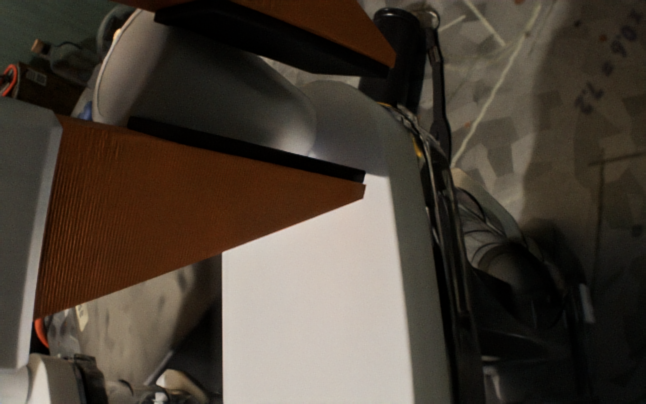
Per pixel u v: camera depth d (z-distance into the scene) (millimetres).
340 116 102
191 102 83
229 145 69
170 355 246
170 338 249
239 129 91
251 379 99
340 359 85
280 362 95
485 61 240
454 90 251
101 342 295
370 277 86
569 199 192
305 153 103
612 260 171
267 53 86
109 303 300
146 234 62
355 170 82
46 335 538
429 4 278
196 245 66
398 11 261
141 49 87
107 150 56
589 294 173
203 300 238
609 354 161
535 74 218
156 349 255
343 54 76
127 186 59
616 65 187
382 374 78
